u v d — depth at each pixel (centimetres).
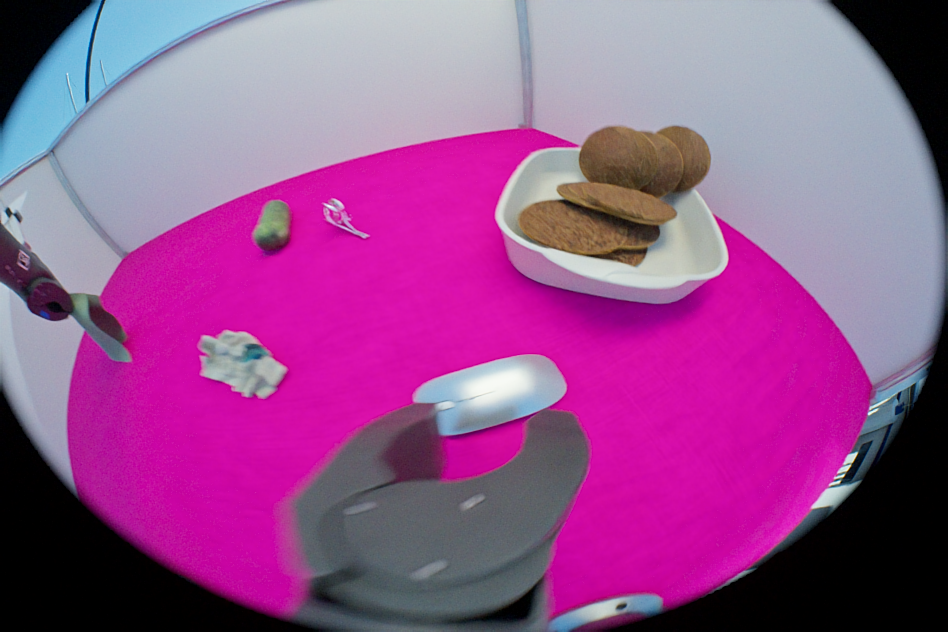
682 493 8.3
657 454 12.2
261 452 14.1
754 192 25.0
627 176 34.5
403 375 21.0
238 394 18.8
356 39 39.4
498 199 40.7
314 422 17.3
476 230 35.2
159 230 51.4
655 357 19.2
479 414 16.0
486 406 16.4
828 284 15.0
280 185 58.4
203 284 32.3
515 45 50.8
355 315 26.4
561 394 17.3
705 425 12.8
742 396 13.4
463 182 46.2
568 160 41.3
